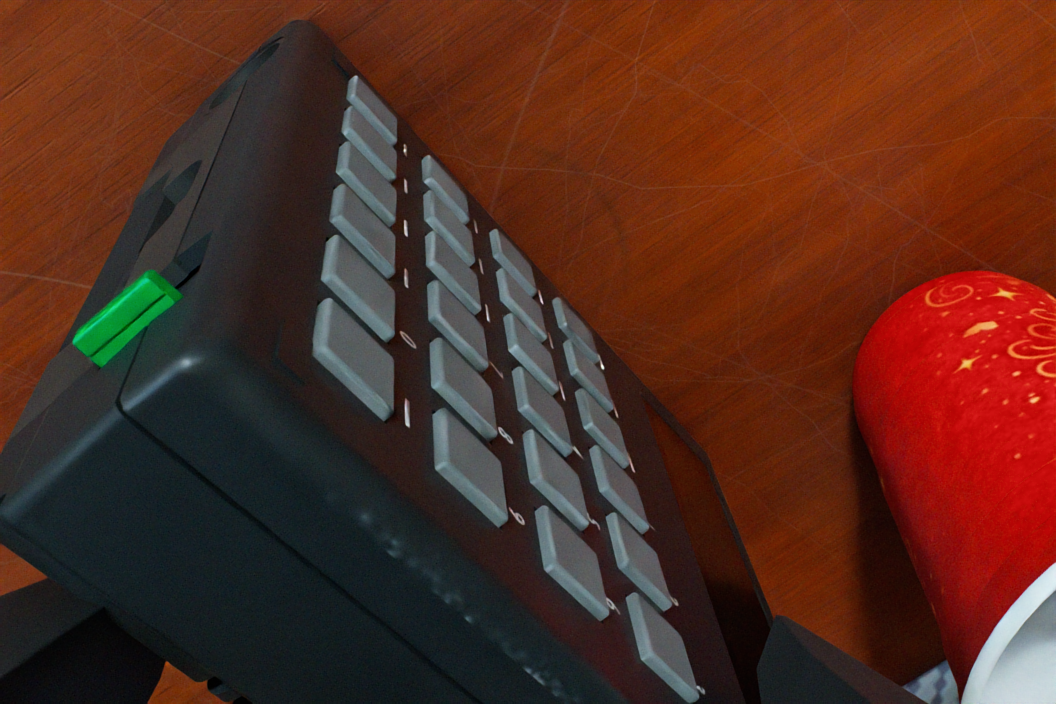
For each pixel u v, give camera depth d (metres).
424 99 0.241
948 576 0.214
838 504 0.303
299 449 0.119
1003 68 0.253
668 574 0.192
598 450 0.198
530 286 0.233
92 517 0.119
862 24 0.245
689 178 0.256
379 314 0.150
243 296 0.125
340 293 0.147
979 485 0.213
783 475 0.297
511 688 0.136
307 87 0.194
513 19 0.236
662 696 0.154
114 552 0.122
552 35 0.238
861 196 0.263
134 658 0.145
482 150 0.248
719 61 0.245
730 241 0.265
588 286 0.266
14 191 0.240
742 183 0.259
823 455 0.296
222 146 0.177
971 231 0.271
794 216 0.264
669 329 0.273
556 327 0.236
